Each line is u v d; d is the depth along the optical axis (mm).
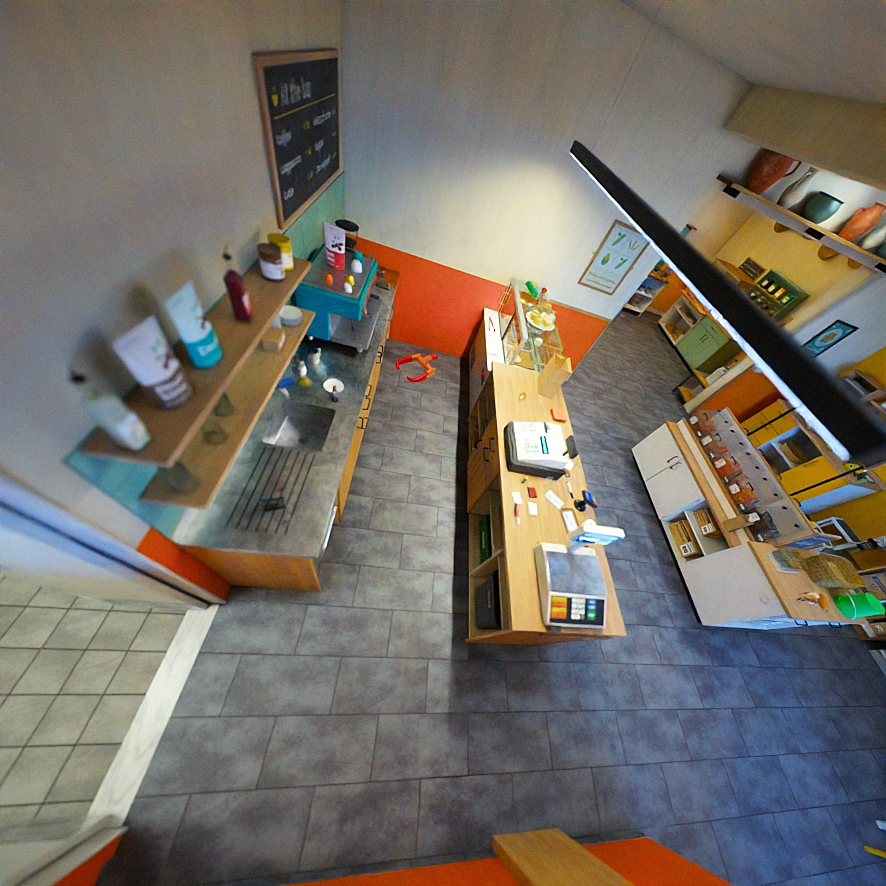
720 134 2528
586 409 4544
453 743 1967
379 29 2136
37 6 627
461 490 3083
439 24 2116
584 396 4728
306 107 1794
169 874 1414
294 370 2128
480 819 1810
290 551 1522
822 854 2218
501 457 2269
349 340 2379
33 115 653
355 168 2731
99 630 1790
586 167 2006
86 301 829
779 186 2791
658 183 2786
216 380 1134
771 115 2128
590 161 1966
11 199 645
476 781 1898
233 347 1245
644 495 3845
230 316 1337
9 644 1661
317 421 2199
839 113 1754
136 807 1489
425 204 2936
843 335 3989
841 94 1721
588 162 1991
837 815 2395
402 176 2771
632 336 6631
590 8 2057
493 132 2537
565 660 2455
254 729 1748
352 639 2122
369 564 2431
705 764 2326
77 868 1195
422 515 2804
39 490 804
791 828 2253
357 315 2196
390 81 2324
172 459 941
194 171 1105
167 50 918
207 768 1620
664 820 2061
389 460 3034
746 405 5061
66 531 962
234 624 1983
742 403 5025
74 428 862
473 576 2514
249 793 1614
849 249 3194
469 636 2255
